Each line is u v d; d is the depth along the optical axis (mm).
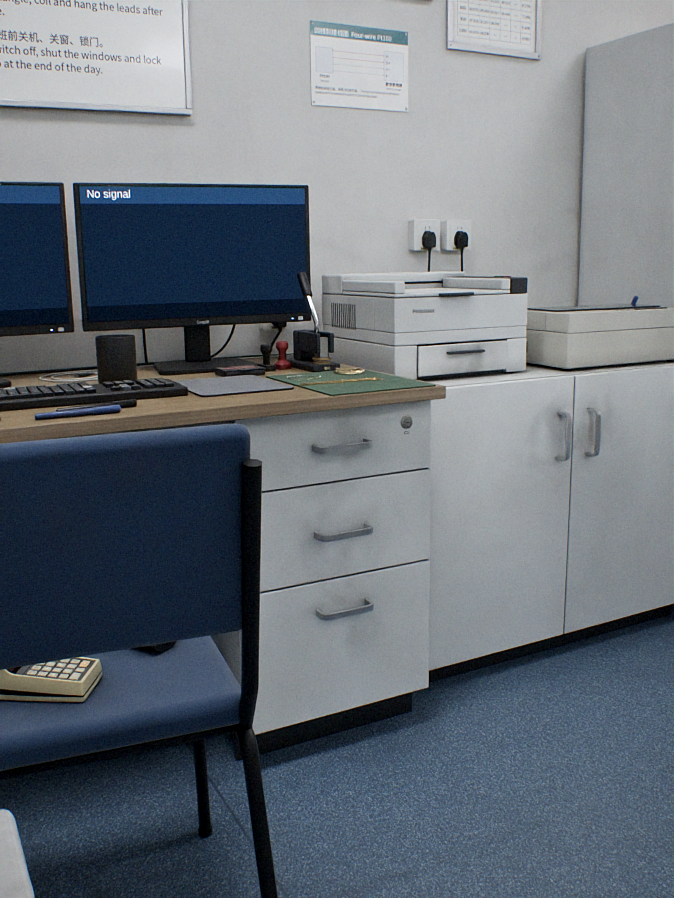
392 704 1916
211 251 1982
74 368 2043
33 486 876
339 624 1729
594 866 1428
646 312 2178
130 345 1762
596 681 2064
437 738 1832
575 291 2773
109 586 945
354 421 1661
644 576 2283
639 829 1519
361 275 2128
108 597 949
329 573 1696
